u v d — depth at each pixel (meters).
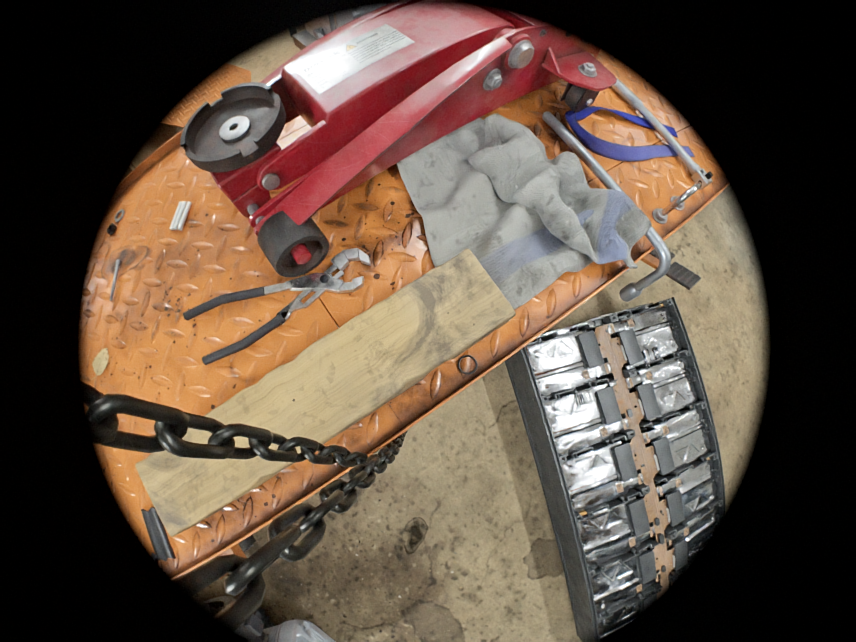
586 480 0.733
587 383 0.770
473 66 0.295
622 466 0.728
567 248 0.377
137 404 0.068
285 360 0.365
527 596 0.801
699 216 1.030
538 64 0.359
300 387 0.303
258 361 0.364
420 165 0.406
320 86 0.288
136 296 0.377
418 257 0.390
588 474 0.736
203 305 0.361
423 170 0.407
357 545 0.823
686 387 0.777
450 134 0.417
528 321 0.377
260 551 0.075
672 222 0.407
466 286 0.321
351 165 0.313
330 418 0.298
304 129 0.426
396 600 0.797
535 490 0.856
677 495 0.713
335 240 0.393
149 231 0.395
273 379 0.304
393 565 0.815
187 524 0.278
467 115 0.381
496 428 0.886
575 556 0.707
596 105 0.445
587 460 0.743
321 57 0.295
